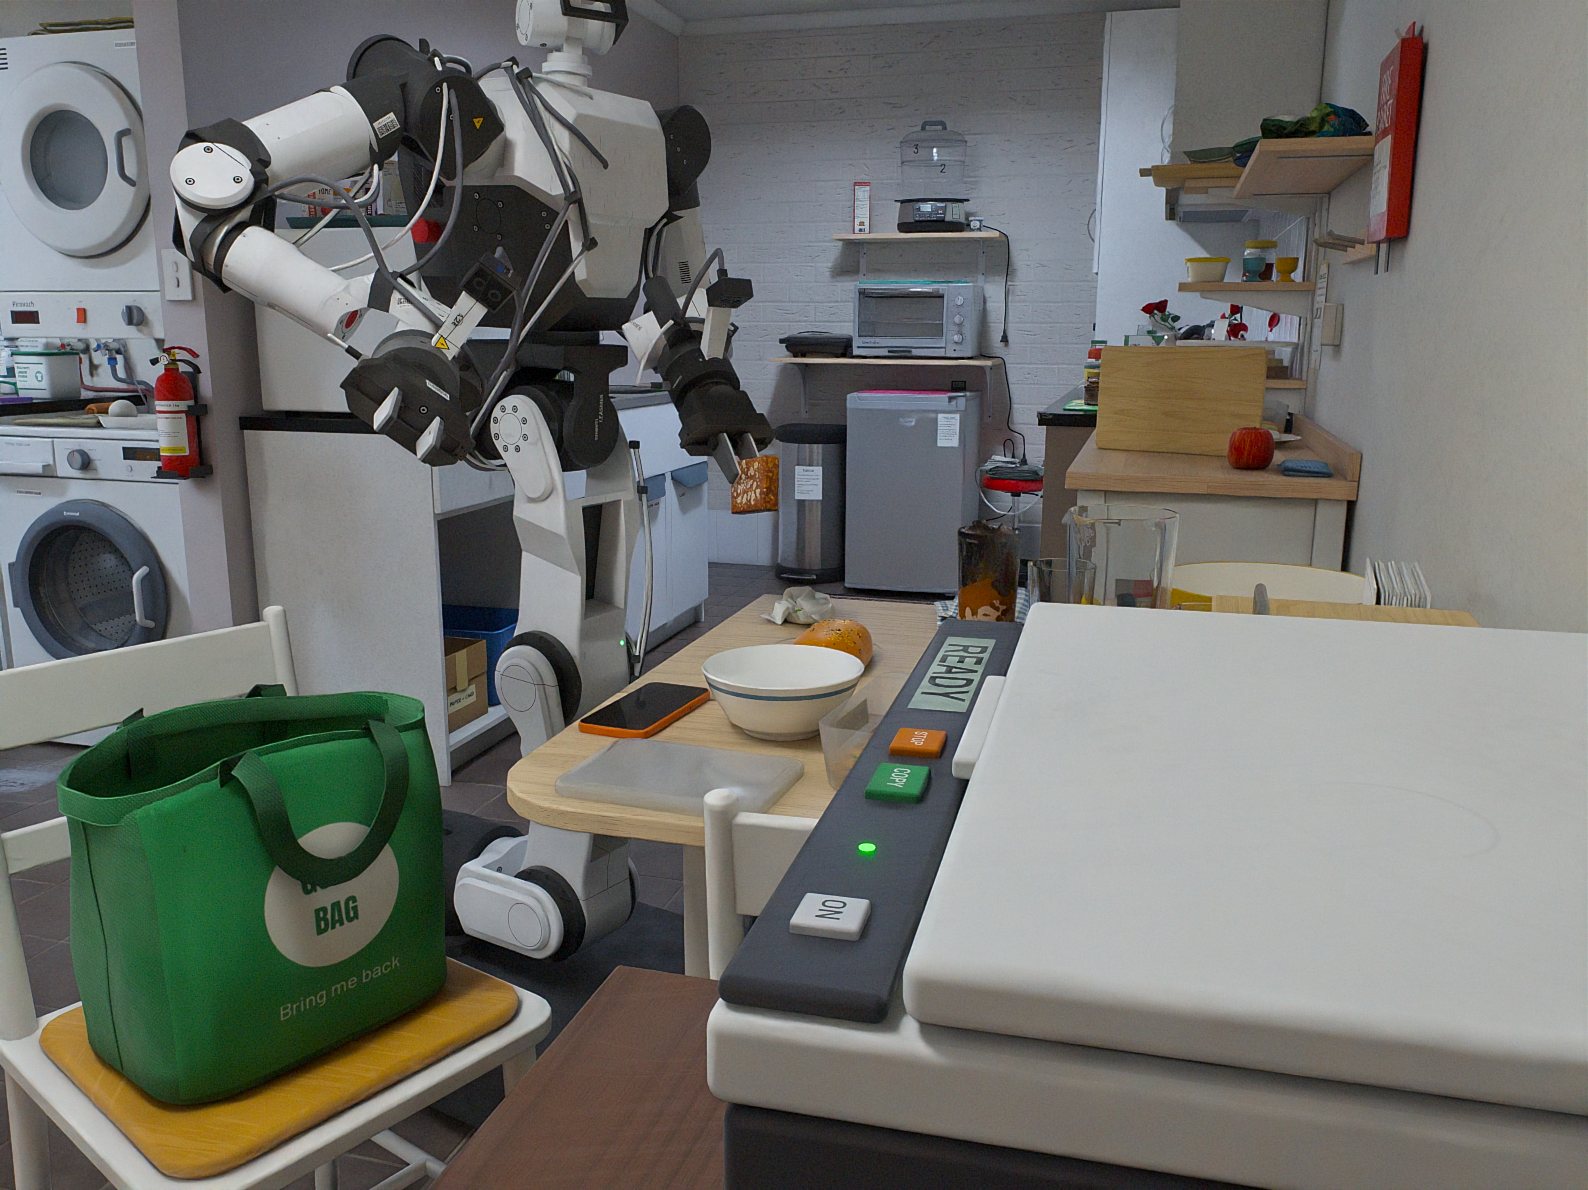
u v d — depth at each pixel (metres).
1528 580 1.063
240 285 1.300
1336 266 2.418
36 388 3.531
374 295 1.287
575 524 1.672
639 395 4.175
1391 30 1.951
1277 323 3.448
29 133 3.085
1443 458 1.409
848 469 5.218
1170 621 0.575
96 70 3.047
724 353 1.597
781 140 5.551
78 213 3.086
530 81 1.498
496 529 3.623
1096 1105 0.261
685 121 1.778
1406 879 0.309
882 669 1.379
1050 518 3.226
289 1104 1.075
